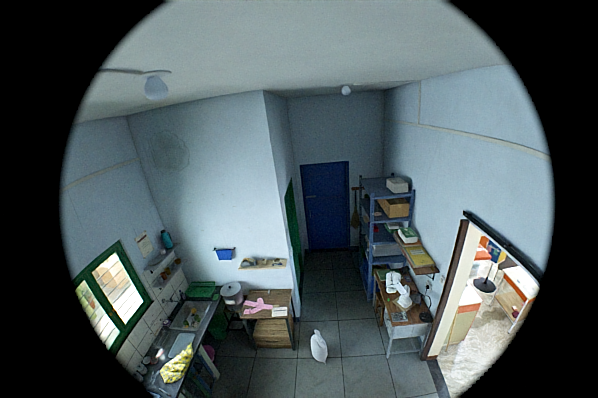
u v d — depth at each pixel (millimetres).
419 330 2402
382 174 4139
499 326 2666
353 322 3206
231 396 2324
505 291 3219
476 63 1173
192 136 2211
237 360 2781
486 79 1276
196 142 2237
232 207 2536
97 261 1725
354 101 3633
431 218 2344
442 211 2099
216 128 2172
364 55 1012
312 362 2695
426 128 2272
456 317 2362
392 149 3466
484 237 4119
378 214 3002
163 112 2113
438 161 2099
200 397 2203
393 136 3359
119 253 2000
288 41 711
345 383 2399
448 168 1930
